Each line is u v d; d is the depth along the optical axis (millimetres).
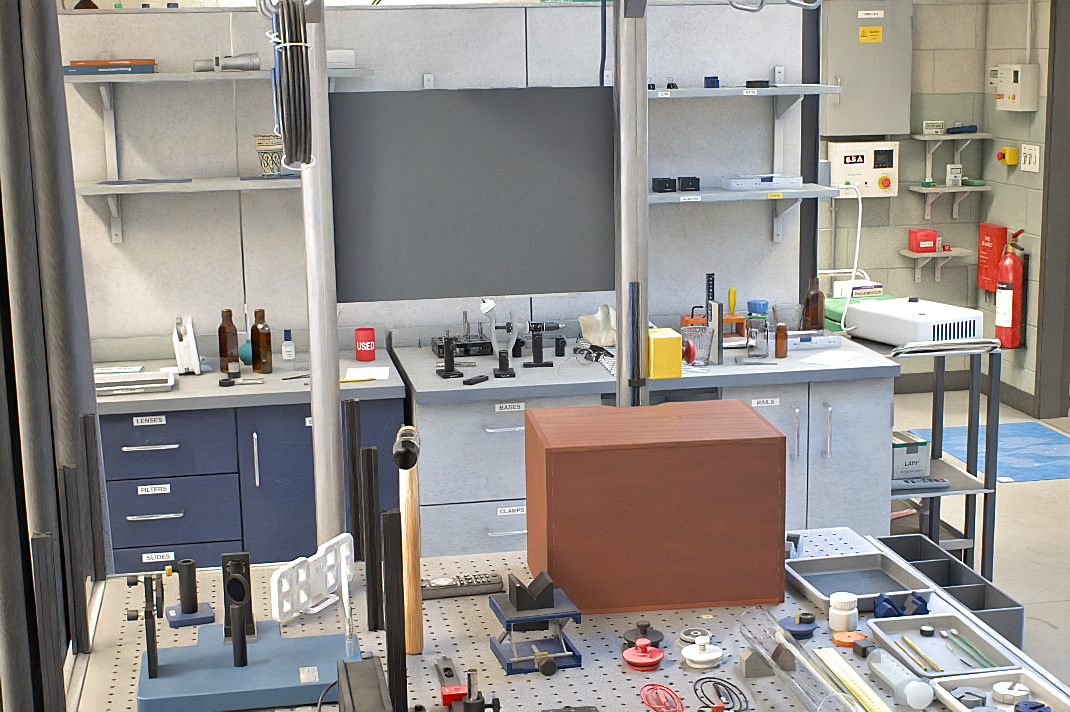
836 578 2447
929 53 7558
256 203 4266
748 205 4512
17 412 2810
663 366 2644
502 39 4303
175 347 4032
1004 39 7415
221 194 4245
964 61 7596
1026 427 7129
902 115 7459
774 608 2336
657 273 4501
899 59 7407
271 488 3917
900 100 7444
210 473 3883
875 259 7699
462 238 2603
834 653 2157
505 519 3955
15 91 2563
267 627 2211
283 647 2137
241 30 4177
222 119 4210
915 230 7603
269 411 3881
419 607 2173
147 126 4179
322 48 2464
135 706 2029
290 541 3950
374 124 2544
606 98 2604
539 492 2355
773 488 2322
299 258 4314
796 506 4089
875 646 2184
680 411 2473
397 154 2560
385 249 2584
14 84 2560
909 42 7400
